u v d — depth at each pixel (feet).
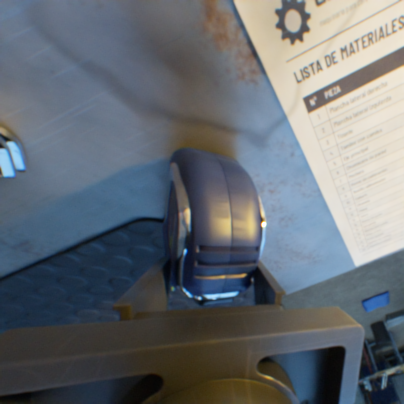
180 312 0.293
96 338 0.203
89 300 0.817
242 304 1.172
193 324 0.244
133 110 0.427
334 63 0.451
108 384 0.230
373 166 0.688
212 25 0.367
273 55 0.416
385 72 0.489
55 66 0.357
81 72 0.370
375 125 0.582
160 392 0.210
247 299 1.143
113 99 0.407
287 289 1.200
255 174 0.605
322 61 0.443
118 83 0.392
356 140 0.602
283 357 0.304
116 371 0.192
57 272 0.674
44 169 0.465
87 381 0.186
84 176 0.496
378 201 0.825
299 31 0.399
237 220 0.420
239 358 0.233
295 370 0.316
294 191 0.687
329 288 8.491
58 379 0.178
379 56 0.462
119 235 0.629
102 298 0.828
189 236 0.390
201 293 0.456
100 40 0.348
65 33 0.334
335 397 0.311
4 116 0.386
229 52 0.399
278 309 0.334
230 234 0.413
